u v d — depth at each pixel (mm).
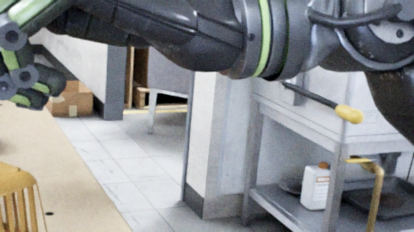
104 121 3936
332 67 365
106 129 3773
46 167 709
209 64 310
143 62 4353
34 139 803
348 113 1774
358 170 2918
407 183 2666
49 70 286
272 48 315
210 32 298
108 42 338
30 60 277
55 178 679
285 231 2585
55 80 286
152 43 315
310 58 321
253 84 2536
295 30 310
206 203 2615
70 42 4831
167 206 2733
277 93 2278
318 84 2039
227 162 2594
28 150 759
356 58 328
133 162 3245
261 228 2595
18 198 459
